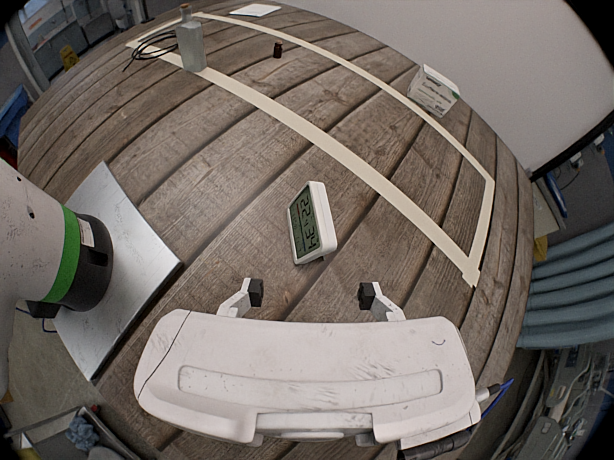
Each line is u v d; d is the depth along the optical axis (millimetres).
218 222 297
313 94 413
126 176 294
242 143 344
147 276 241
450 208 377
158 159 312
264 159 340
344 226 325
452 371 84
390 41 592
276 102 388
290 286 285
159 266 248
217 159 328
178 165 314
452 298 317
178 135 332
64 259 146
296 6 649
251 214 308
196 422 59
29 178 242
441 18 382
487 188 430
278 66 435
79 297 179
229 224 298
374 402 80
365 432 77
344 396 84
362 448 216
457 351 94
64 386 617
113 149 305
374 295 152
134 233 254
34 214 100
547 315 735
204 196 305
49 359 643
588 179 471
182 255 274
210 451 187
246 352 102
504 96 436
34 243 99
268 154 344
